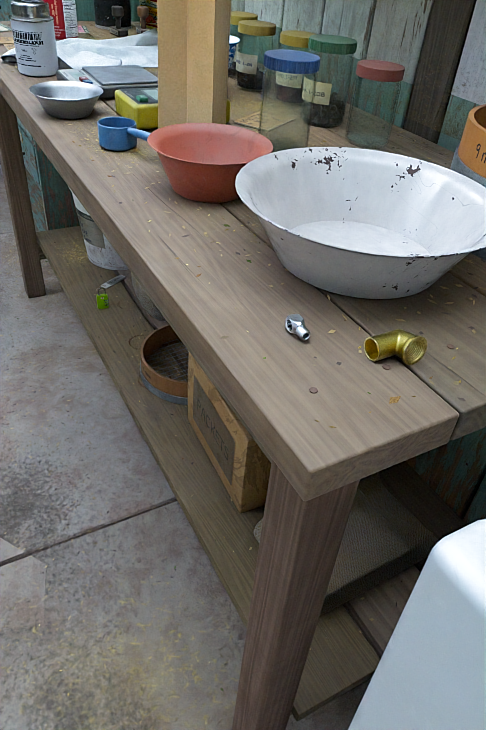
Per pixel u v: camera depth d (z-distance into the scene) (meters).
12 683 1.030
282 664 0.698
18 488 1.362
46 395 1.620
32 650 1.076
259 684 0.738
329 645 0.914
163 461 1.188
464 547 0.320
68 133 0.895
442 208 0.656
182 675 1.062
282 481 0.525
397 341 0.487
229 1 0.808
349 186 0.700
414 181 0.680
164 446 1.220
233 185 0.711
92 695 1.023
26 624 1.113
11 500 1.334
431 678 0.356
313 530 0.531
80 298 1.640
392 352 0.488
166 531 1.300
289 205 0.674
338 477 0.413
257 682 0.744
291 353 0.493
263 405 0.439
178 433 1.253
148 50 1.394
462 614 0.315
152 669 1.066
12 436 1.490
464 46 0.945
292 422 0.426
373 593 0.991
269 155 0.661
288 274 0.600
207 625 1.138
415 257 0.489
